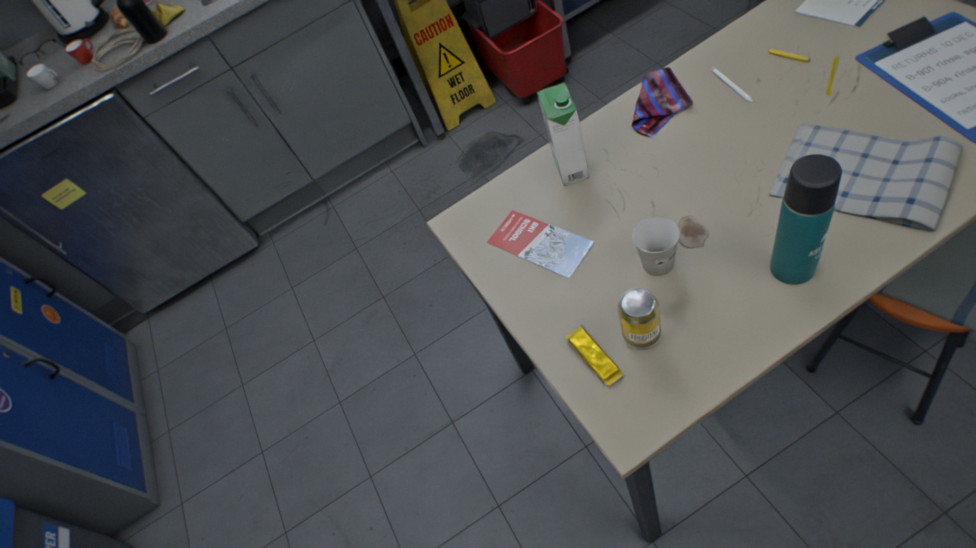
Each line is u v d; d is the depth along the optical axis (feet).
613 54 8.731
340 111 7.679
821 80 4.150
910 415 5.035
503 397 6.127
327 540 5.782
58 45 6.796
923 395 4.732
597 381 3.349
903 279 4.158
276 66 6.924
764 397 5.432
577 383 3.374
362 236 8.012
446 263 7.347
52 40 6.651
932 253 4.203
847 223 3.483
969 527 4.512
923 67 3.956
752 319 3.309
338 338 7.142
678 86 4.415
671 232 3.517
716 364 3.221
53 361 6.233
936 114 3.728
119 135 6.476
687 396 3.166
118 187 6.831
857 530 4.684
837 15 4.440
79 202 6.734
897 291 4.122
